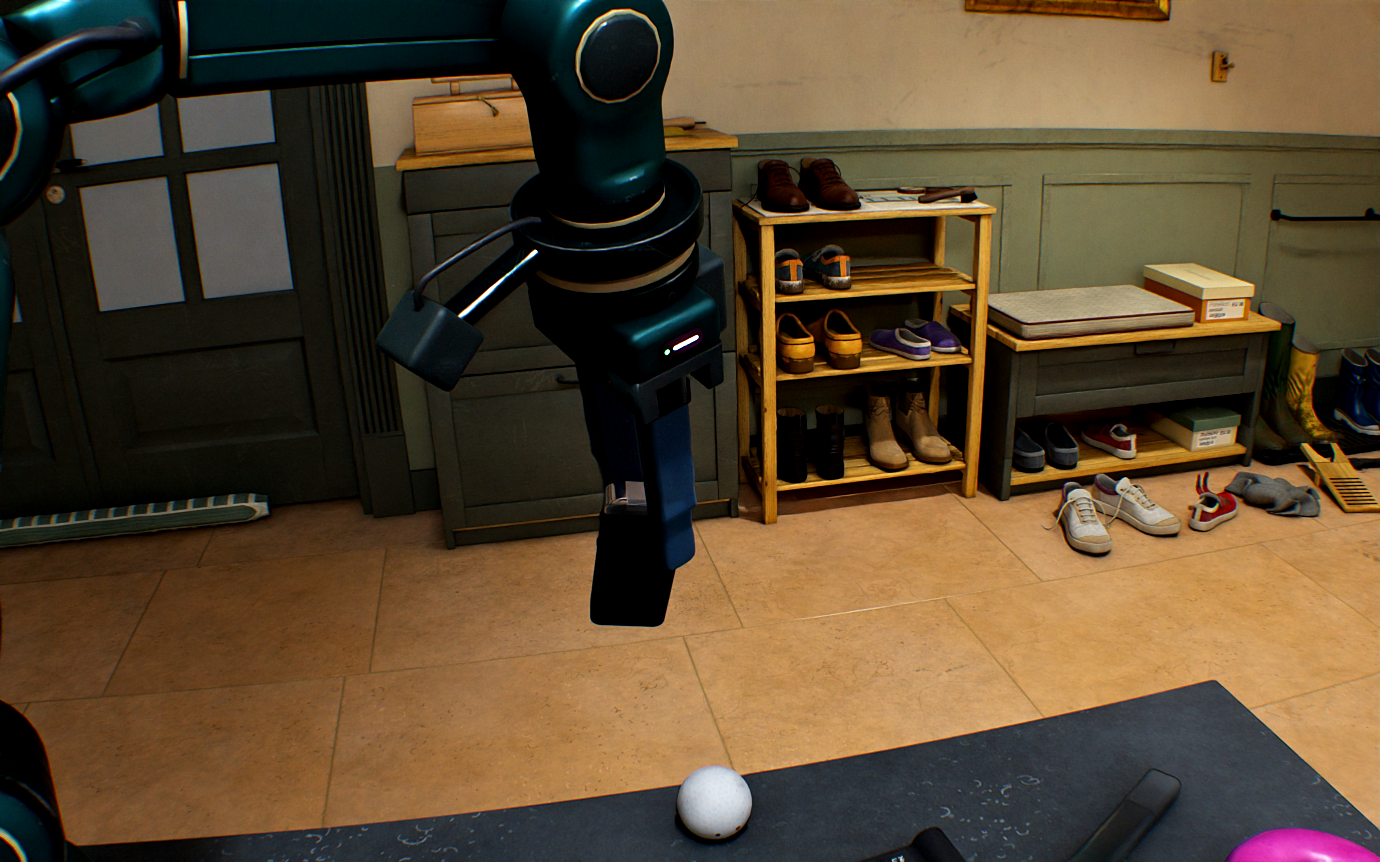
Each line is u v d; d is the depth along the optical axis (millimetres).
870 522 2761
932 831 559
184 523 2762
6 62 239
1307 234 3237
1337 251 3289
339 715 1990
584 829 598
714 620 2321
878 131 2799
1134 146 2983
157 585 2486
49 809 296
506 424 2571
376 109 2512
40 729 1895
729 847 582
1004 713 1956
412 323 342
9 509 2732
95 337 2635
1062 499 2719
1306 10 2954
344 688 2079
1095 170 2992
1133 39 2872
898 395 2999
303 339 2779
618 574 511
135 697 2020
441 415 2520
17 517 2746
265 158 2588
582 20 307
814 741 1903
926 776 635
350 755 1869
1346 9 2982
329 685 2087
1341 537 2556
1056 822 587
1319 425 3154
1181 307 2785
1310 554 2480
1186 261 3167
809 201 2676
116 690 2041
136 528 2730
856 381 3061
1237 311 2837
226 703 2015
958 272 2816
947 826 591
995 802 608
